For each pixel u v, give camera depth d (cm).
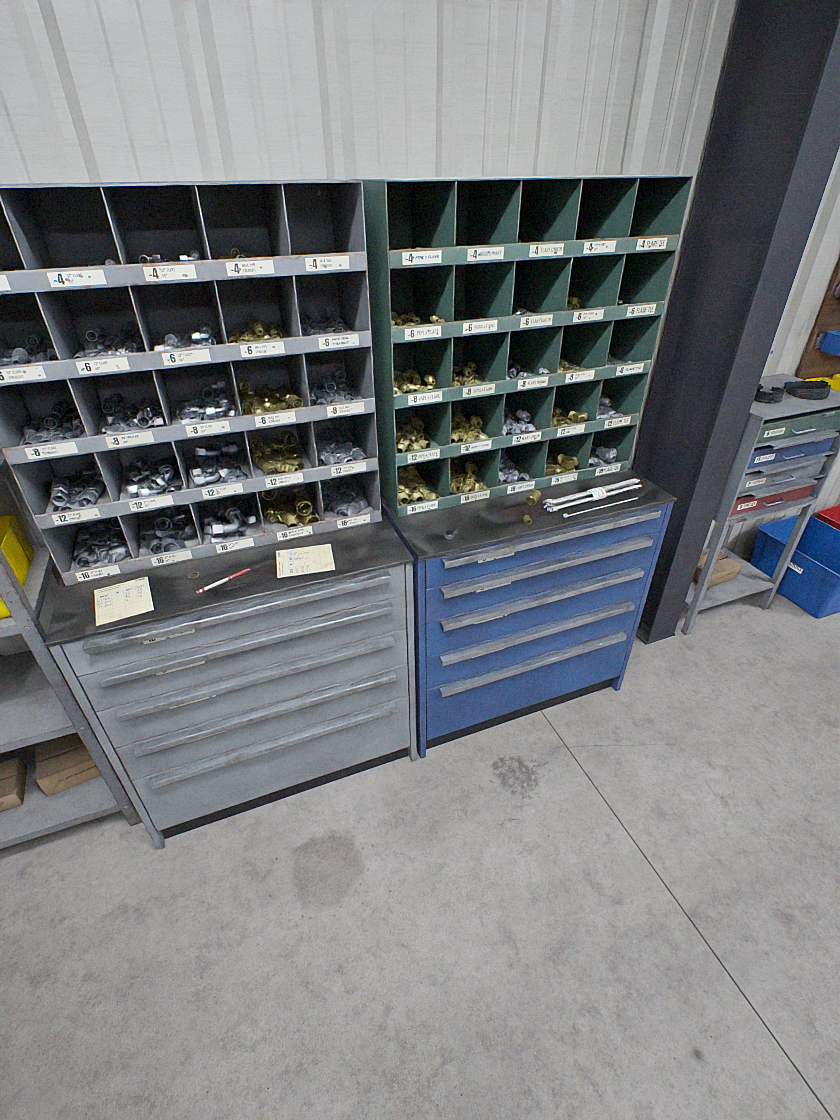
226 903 167.1
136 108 124.1
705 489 212.6
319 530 164.0
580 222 167.1
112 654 135.8
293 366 154.0
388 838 183.0
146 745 153.5
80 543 155.4
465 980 150.9
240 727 164.7
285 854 179.0
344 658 162.0
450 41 140.1
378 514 168.6
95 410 142.2
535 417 181.9
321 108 136.1
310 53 129.9
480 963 154.1
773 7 155.9
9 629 135.7
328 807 192.0
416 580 161.2
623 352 186.2
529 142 157.2
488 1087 133.3
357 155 143.9
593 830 184.7
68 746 188.0
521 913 164.3
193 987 150.0
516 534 163.7
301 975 152.1
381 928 161.3
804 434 217.1
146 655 139.5
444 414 164.0
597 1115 129.2
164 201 133.8
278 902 167.3
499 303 154.6
